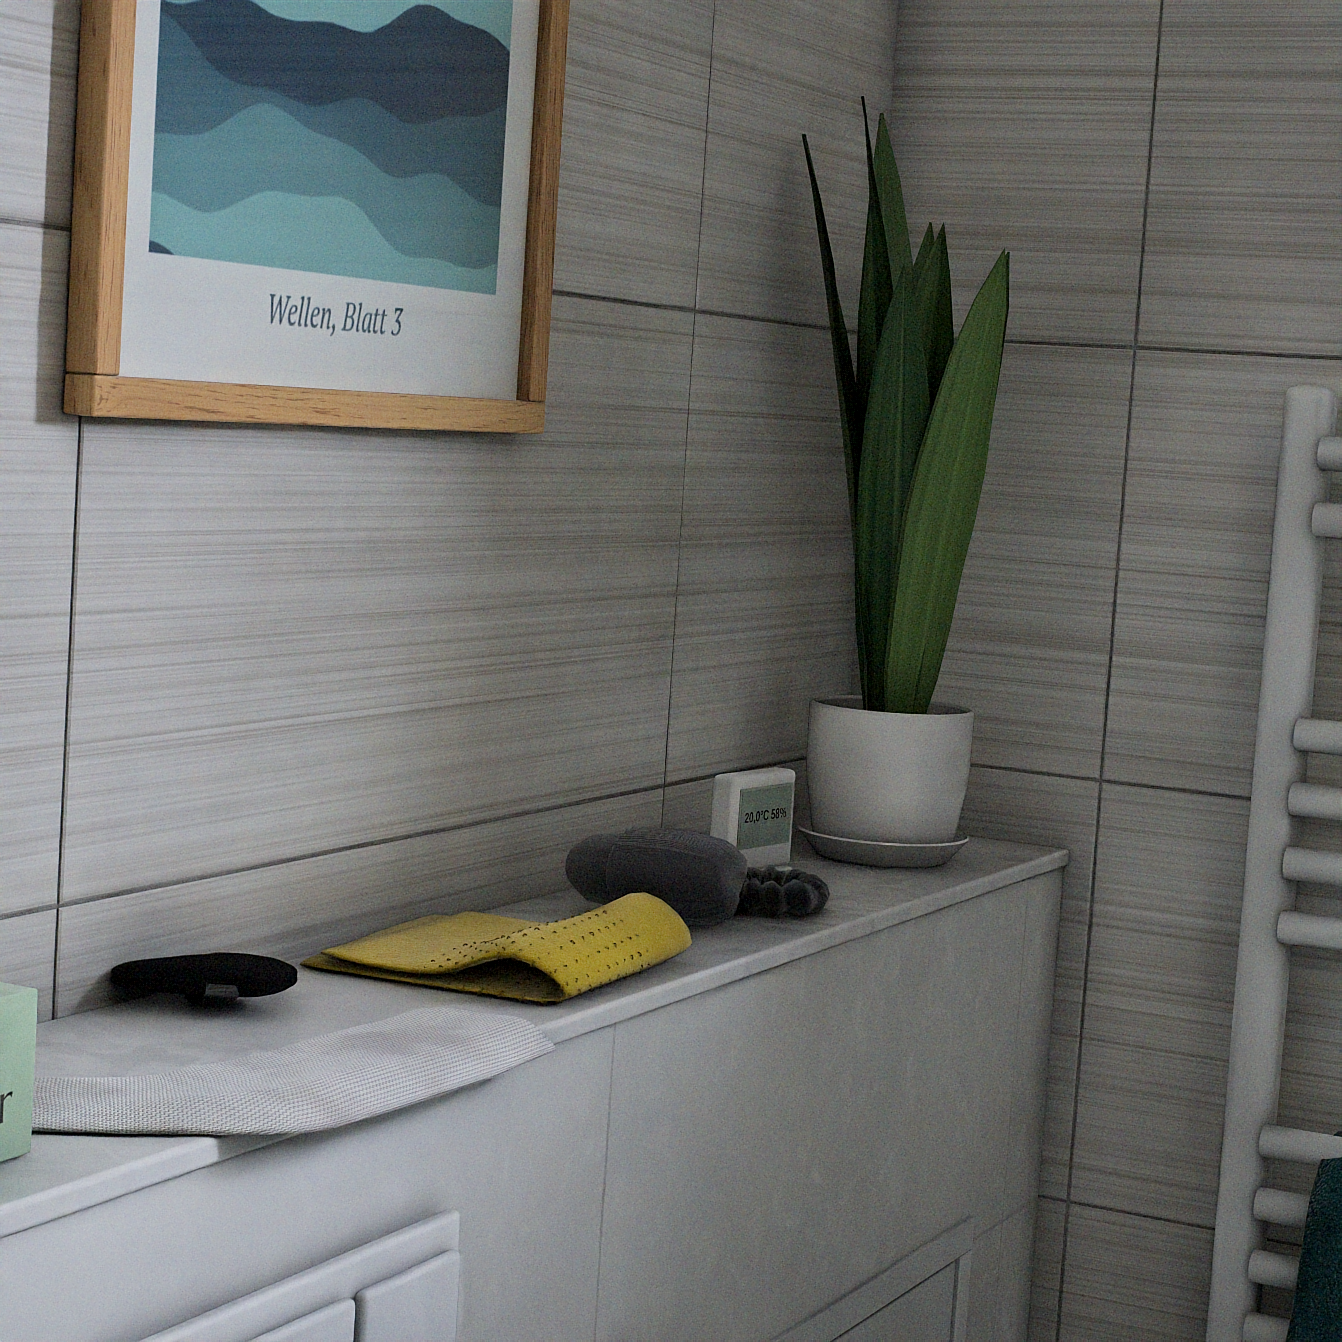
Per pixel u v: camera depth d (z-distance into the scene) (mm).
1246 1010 1878
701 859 1585
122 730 1312
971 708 2035
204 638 1362
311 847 1462
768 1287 1612
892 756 1852
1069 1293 2025
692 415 1802
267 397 1358
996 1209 1952
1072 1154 2021
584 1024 1371
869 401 1847
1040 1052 2003
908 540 1857
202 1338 1094
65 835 1283
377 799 1514
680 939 1493
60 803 1277
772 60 1855
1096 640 1991
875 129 2015
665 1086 1467
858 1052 1699
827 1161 1672
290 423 1378
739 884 1604
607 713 1739
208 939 1389
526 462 1620
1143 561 1973
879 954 1713
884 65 2018
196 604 1354
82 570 1275
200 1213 1107
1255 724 1944
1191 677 1962
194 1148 1093
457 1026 1297
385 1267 1211
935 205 2027
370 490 1479
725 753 1895
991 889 1868
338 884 1488
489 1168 1309
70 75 1234
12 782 1246
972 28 2008
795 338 1929
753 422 1883
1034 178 1993
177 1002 1334
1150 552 1970
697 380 1804
